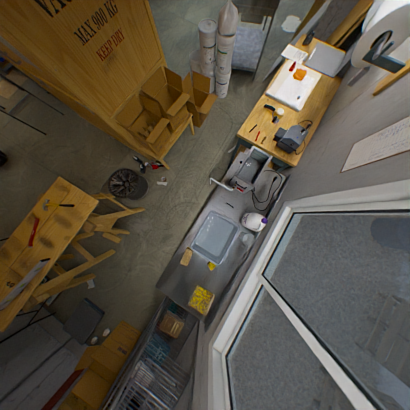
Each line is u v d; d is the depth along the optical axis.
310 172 0.783
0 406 1.006
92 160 1.988
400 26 0.523
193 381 0.654
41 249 1.026
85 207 1.082
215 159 1.975
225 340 0.669
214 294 0.918
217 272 0.943
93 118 1.345
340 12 1.534
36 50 0.661
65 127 2.093
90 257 1.482
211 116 2.106
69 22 0.707
